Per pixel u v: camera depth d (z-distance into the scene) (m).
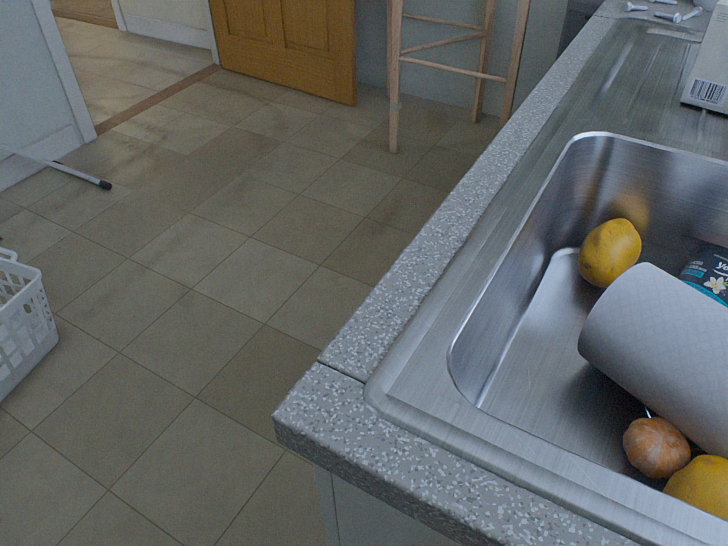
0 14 1.958
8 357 1.415
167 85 2.922
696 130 0.661
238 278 1.788
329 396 0.379
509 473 0.332
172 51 3.293
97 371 1.515
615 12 0.984
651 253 0.698
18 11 2.011
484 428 0.356
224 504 1.232
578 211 0.712
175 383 1.483
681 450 0.484
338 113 2.637
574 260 0.732
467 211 0.535
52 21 2.125
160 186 2.196
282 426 0.368
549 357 0.612
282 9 2.584
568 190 0.685
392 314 0.436
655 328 0.494
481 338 0.501
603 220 0.708
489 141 2.421
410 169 2.258
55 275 1.812
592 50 0.844
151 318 1.662
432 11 2.447
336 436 0.356
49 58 2.185
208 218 2.031
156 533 1.183
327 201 2.099
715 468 0.435
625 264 0.652
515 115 0.682
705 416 0.457
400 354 0.401
